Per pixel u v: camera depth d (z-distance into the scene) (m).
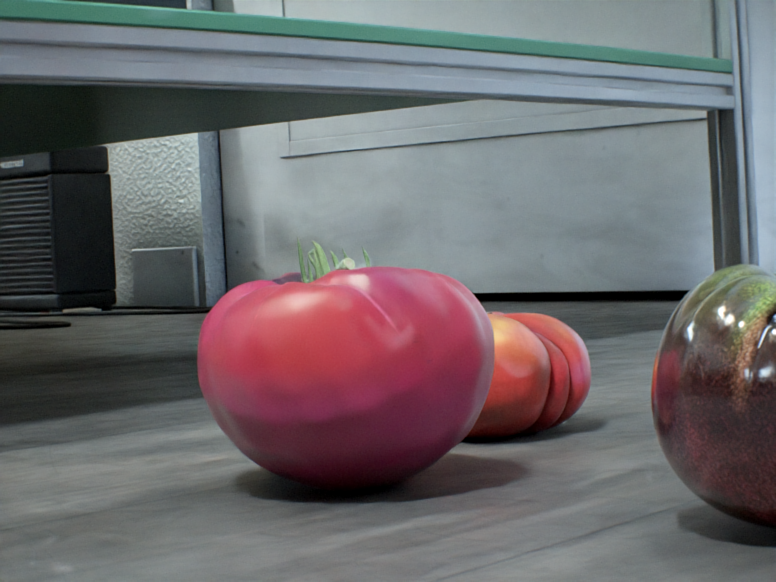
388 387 0.557
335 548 0.494
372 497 0.586
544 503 0.554
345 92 1.043
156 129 1.736
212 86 0.957
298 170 2.189
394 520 0.537
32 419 0.902
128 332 1.727
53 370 1.251
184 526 0.544
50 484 0.652
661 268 1.817
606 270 1.867
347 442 0.565
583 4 1.862
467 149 1.992
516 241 1.951
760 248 1.730
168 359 1.310
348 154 2.126
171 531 0.535
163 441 0.778
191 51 0.926
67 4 0.853
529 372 0.702
